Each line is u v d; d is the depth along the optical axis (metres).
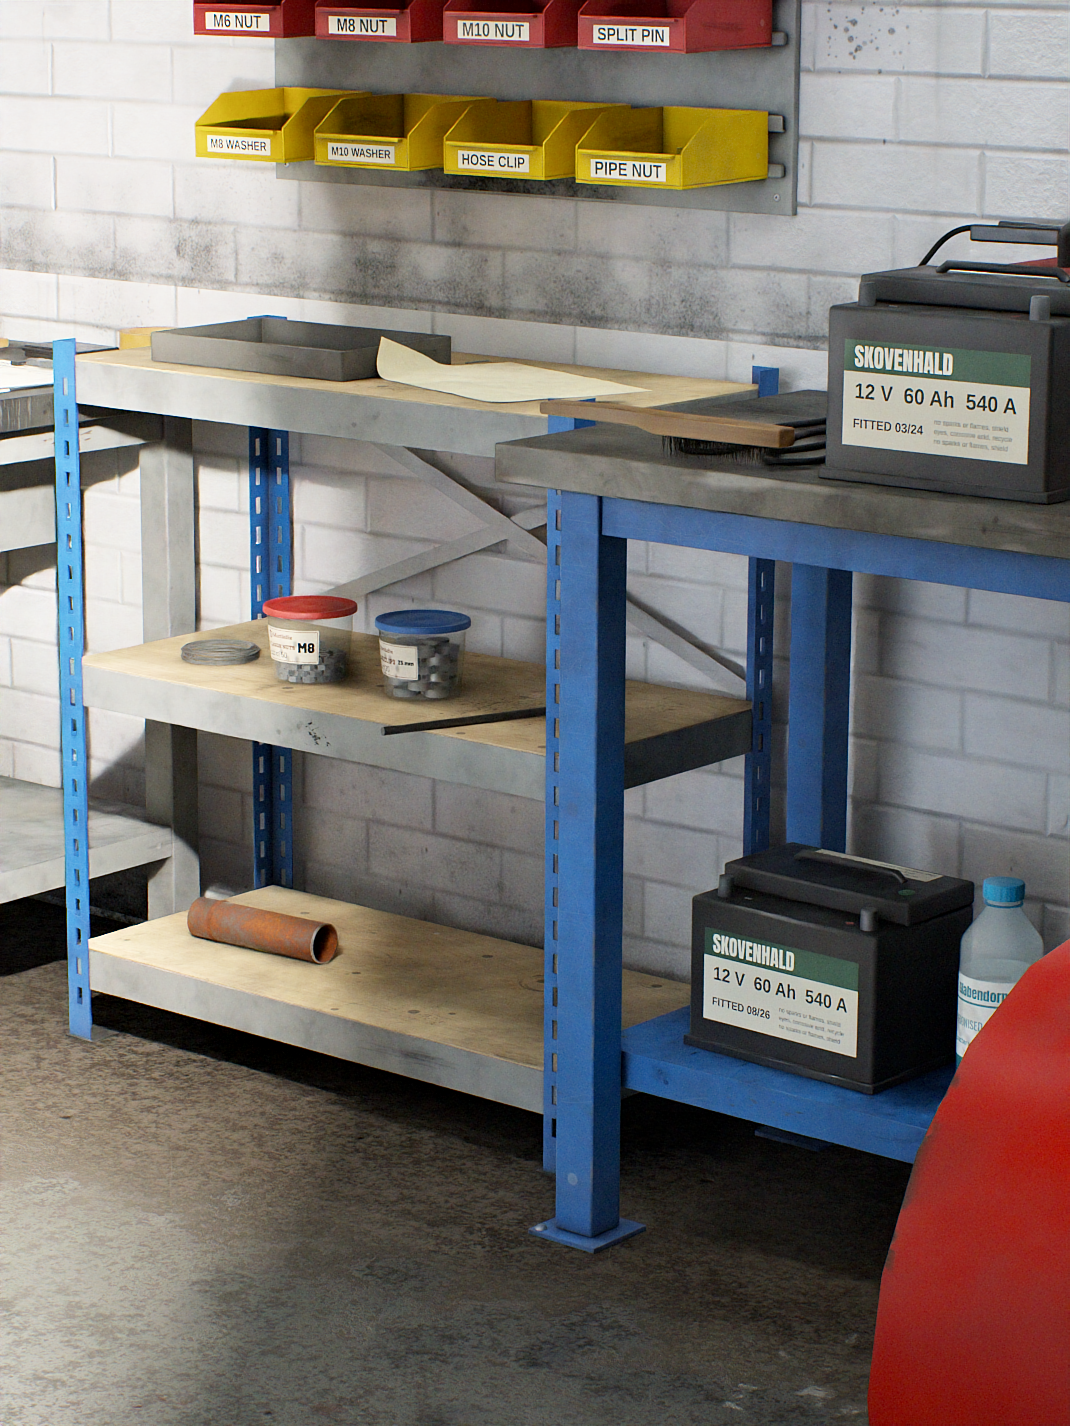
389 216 4.428
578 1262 3.729
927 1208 0.543
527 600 4.390
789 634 4.145
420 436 3.924
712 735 4.061
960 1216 0.539
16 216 4.856
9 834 4.638
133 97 4.676
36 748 5.014
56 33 4.747
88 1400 3.380
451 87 4.313
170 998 4.336
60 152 4.780
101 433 4.485
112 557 4.849
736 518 3.502
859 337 3.355
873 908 3.641
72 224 4.789
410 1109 4.198
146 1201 3.897
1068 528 3.204
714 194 4.092
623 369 4.234
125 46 4.669
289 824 4.674
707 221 4.119
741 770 4.223
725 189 4.081
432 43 4.321
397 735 4.022
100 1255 3.741
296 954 4.358
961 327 3.286
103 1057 4.381
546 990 3.941
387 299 4.453
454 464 4.429
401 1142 4.087
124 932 4.485
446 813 4.537
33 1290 3.646
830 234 4.014
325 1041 4.178
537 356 4.315
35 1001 4.601
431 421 3.910
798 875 3.748
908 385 3.331
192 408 4.141
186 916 4.557
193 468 4.721
